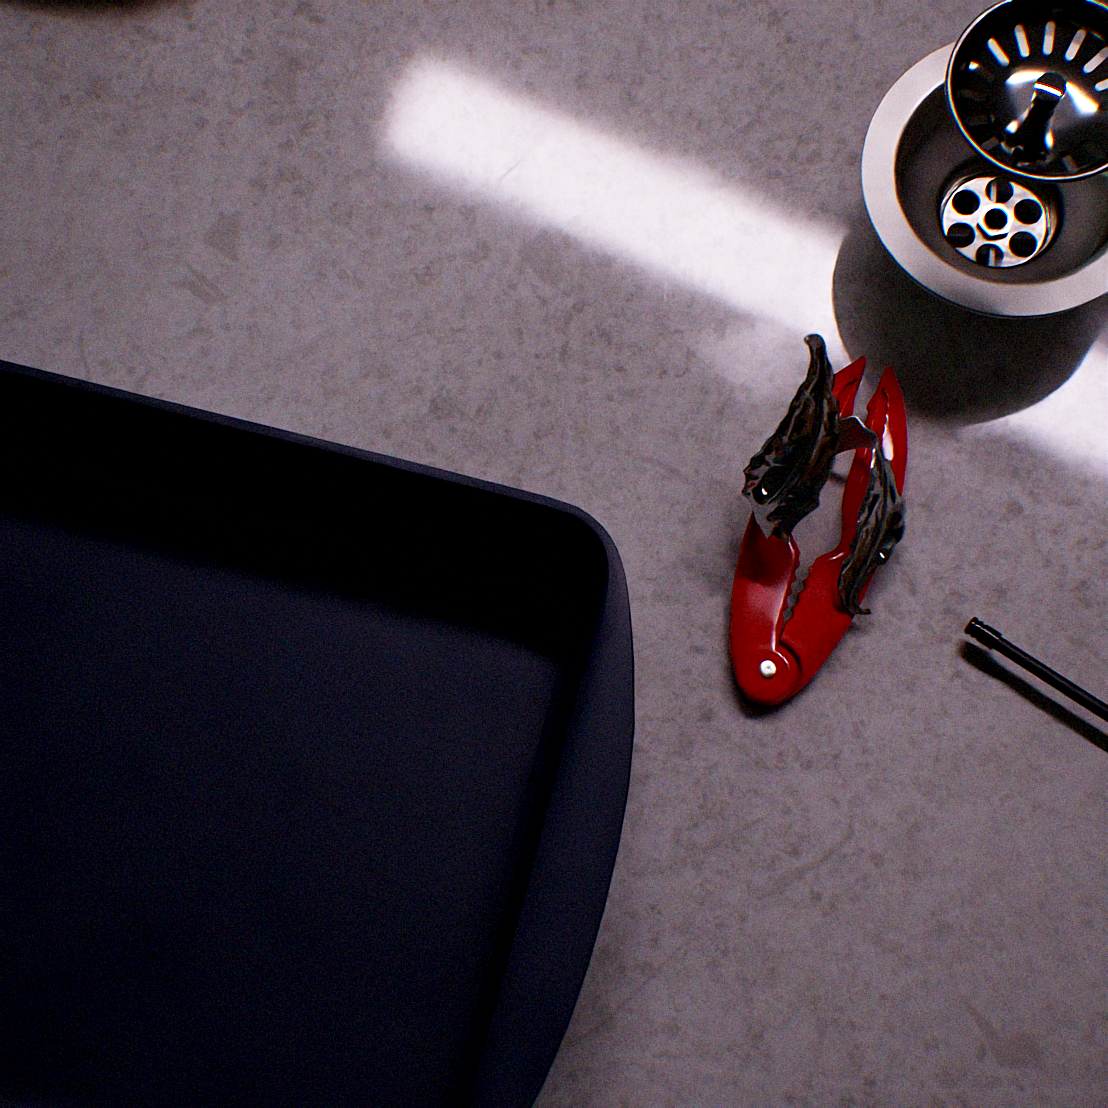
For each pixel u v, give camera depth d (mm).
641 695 783
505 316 826
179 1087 746
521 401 816
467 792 771
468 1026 747
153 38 863
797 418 737
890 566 793
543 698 780
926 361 815
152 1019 753
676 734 778
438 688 782
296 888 764
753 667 771
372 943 758
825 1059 745
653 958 757
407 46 859
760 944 757
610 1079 746
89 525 804
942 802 769
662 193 838
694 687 783
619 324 823
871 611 789
